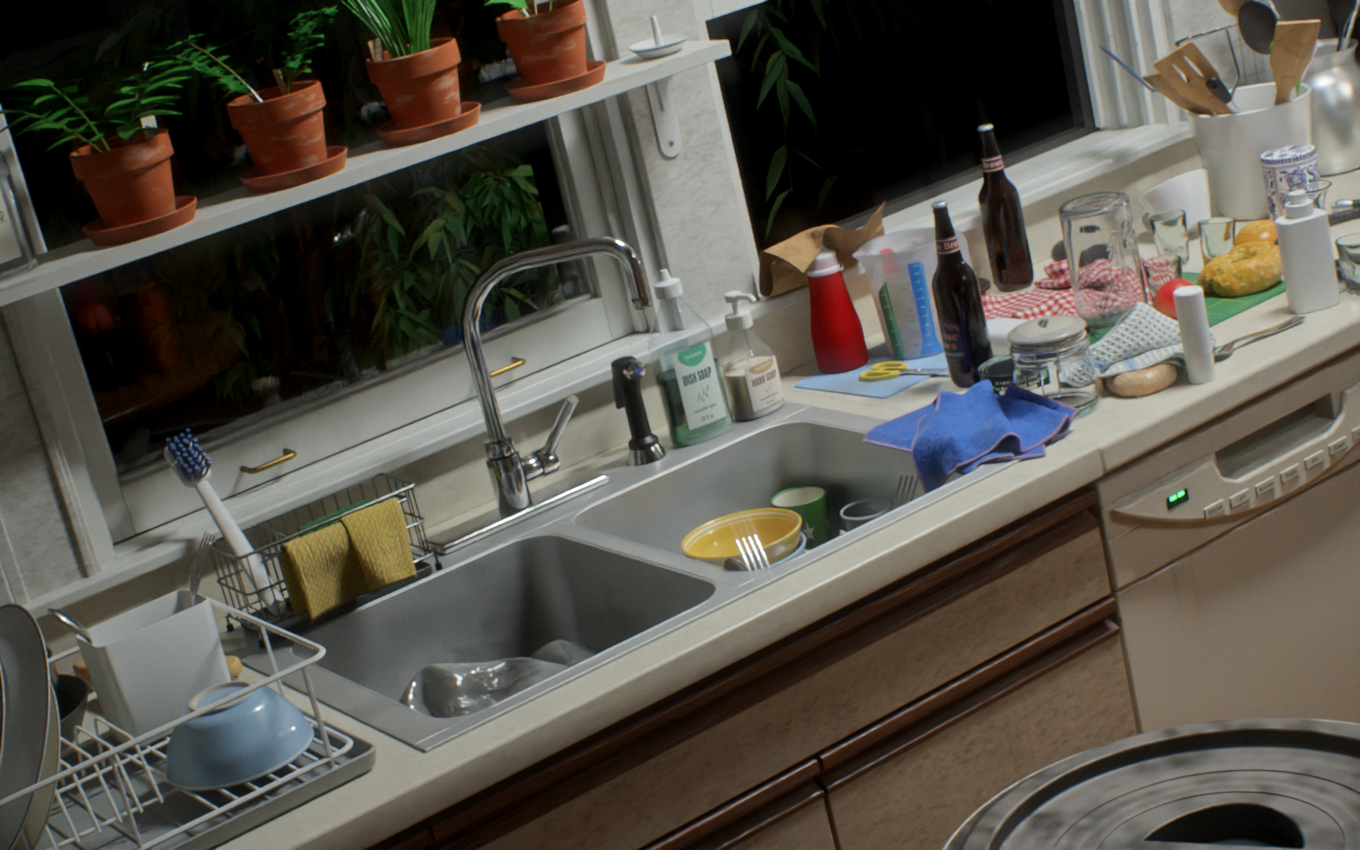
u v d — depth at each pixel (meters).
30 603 2.693
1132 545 2.792
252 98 2.701
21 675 2.208
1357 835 2.120
